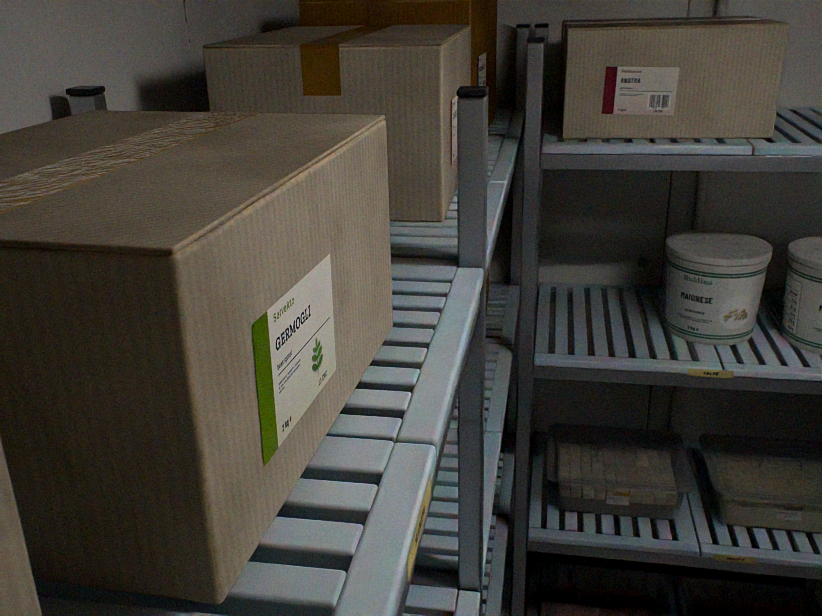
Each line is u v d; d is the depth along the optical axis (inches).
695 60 58.16
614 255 81.62
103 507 15.94
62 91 36.78
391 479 20.30
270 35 45.90
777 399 84.32
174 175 18.62
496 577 67.58
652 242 80.49
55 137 23.51
